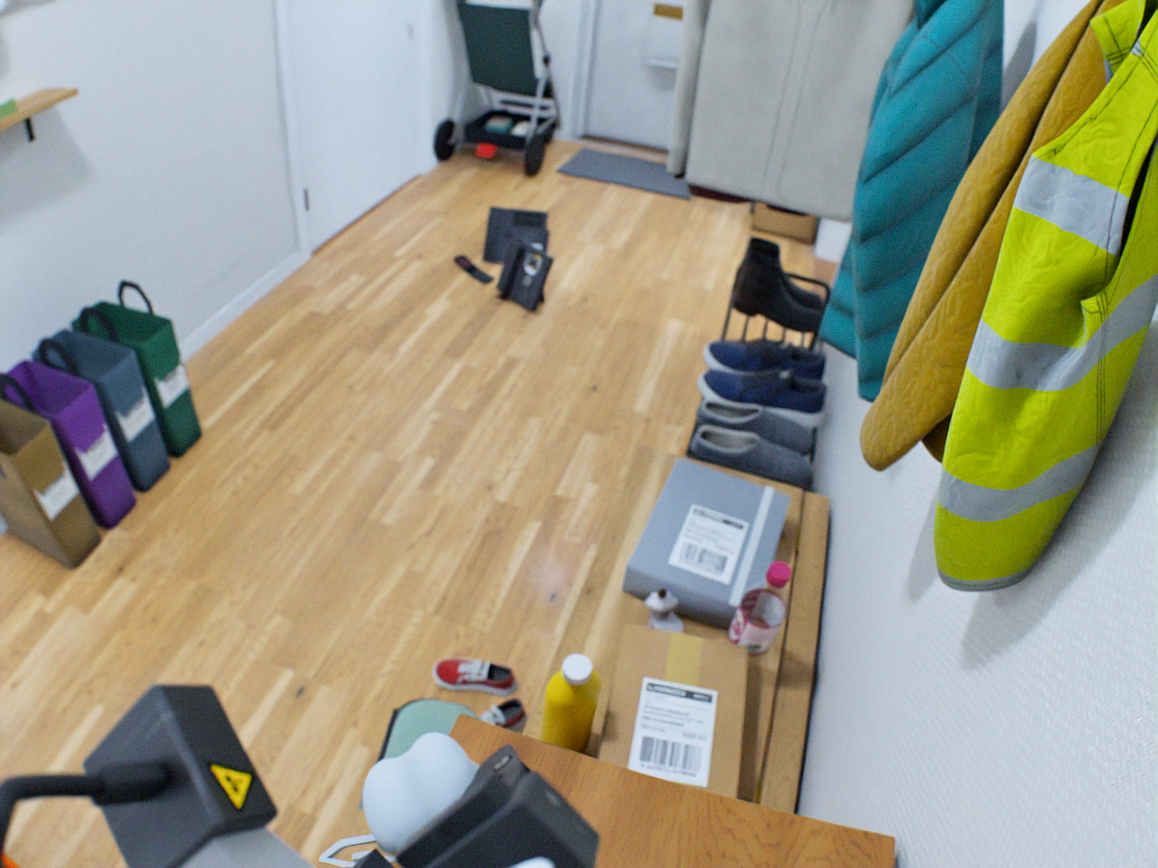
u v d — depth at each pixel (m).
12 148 1.359
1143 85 0.280
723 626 1.115
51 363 1.553
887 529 0.950
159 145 1.847
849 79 1.263
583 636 1.095
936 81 0.677
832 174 1.384
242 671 1.451
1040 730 0.407
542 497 1.940
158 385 1.733
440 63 3.344
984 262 0.515
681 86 1.371
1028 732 0.422
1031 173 0.358
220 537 1.717
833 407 1.712
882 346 0.844
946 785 0.517
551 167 3.734
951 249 0.567
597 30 3.755
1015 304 0.376
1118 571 0.374
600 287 2.802
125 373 1.600
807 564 1.241
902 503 0.911
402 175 3.360
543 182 3.563
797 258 3.193
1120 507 0.391
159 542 1.678
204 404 2.086
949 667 0.598
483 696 1.485
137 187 1.819
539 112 4.033
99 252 1.755
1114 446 0.416
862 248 0.778
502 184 3.502
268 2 2.059
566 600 1.696
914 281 0.787
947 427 0.609
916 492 0.861
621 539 1.250
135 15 1.571
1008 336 0.382
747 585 1.108
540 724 0.976
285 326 2.430
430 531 1.813
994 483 0.426
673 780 0.839
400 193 3.338
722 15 1.254
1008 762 0.434
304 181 2.622
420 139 3.412
